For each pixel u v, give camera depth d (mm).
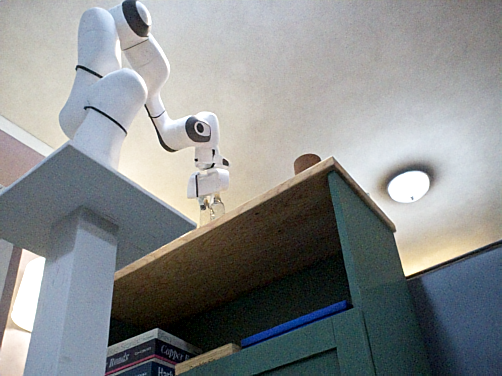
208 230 1254
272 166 3504
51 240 1023
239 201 3786
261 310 1466
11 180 2963
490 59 2917
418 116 3232
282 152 3401
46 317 908
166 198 3693
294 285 1431
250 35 2672
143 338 1357
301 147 3376
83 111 1227
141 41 1517
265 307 1461
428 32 2741
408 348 1047
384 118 3223
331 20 2638
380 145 3419
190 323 1622
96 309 937
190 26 2603
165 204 1038
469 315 1146
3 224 1041
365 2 2571
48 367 836
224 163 1777
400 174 3620
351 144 3390
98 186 970
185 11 2535
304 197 1176
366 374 840
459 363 1114
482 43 2825
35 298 2397
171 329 1664
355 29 2691
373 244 1133
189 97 2969
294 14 2594
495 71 2990
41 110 2962
